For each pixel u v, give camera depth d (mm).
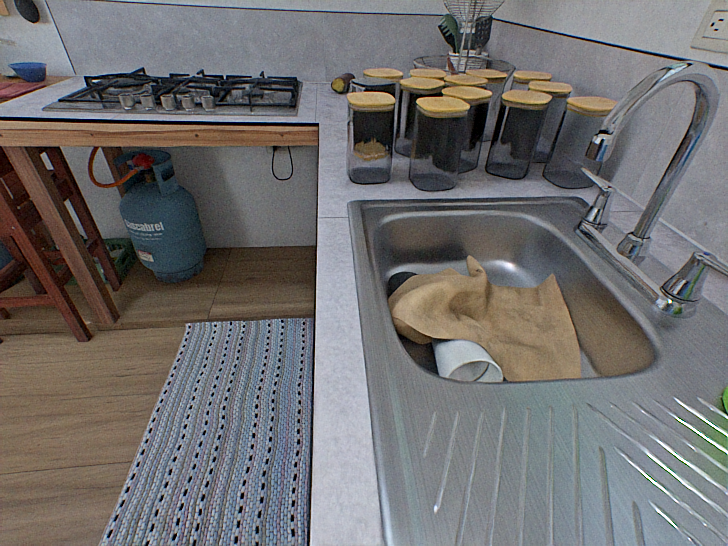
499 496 340
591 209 684
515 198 814
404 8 1579
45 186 1296
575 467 362
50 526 1102
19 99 1291
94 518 1118
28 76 1476
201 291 1855
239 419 1357
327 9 1558
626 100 438
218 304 1784
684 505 340
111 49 1567
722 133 646
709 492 351
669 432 396
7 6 1478
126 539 1070
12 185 1435
